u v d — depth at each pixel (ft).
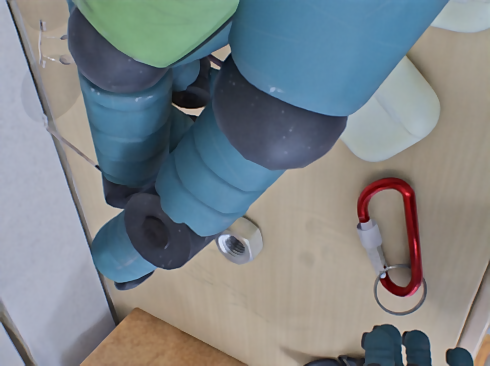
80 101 1.105
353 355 1.075
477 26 0.522
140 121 0.273
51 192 1.279
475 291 0.798
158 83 0.262
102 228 0.343
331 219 0.883
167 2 0.189
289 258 1.010
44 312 1.383
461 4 0.511
